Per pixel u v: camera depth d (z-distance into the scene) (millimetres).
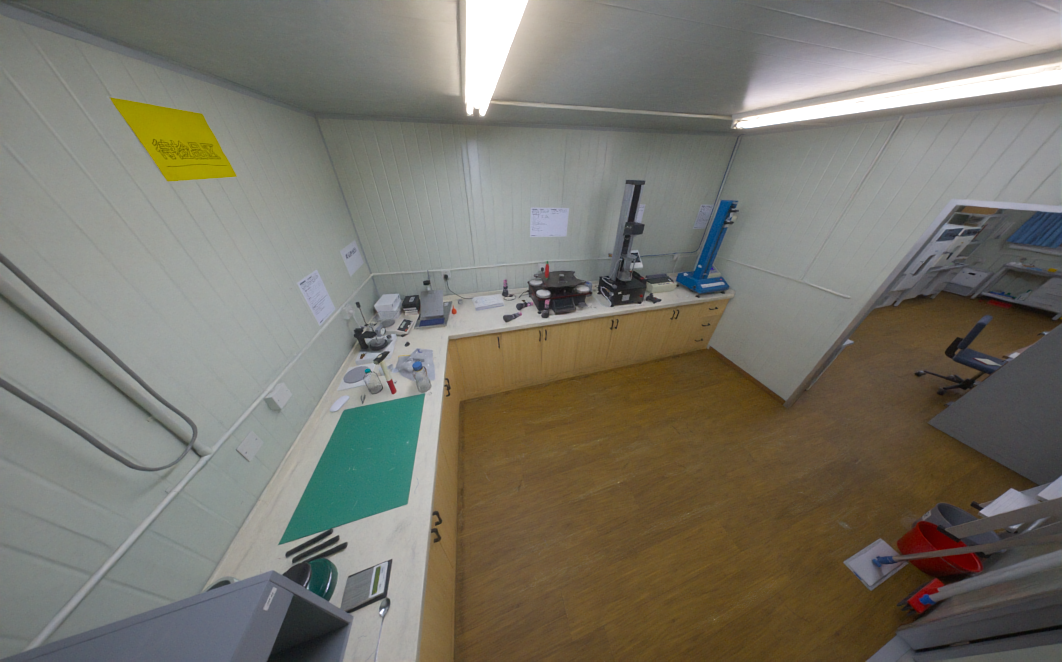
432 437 1271
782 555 1546
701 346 3318
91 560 573
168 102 830
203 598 481
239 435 936
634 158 2441
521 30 655
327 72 946
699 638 1260
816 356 2264
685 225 3036
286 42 719
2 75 531
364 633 734
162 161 792
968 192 1492
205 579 781
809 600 1384
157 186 775
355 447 1211
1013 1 539
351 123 1733
